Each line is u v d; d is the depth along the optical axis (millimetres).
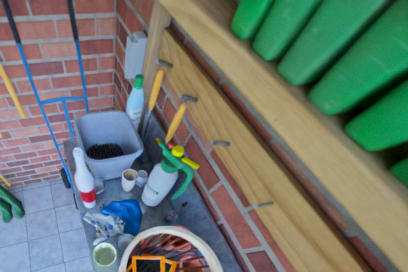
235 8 188
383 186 99
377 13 94
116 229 606
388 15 87
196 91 402
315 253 260
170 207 667
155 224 635
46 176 1657
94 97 1065
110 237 605
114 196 672
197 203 509
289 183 269
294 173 277
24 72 849
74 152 378
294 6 118
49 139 1263
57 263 1418
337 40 105
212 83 362
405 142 105
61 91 979
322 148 119
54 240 1492
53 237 1502
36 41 759
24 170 1496
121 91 942
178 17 211
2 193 1315
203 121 405
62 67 873
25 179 1609
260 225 357
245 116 329
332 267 245
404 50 86
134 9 609
